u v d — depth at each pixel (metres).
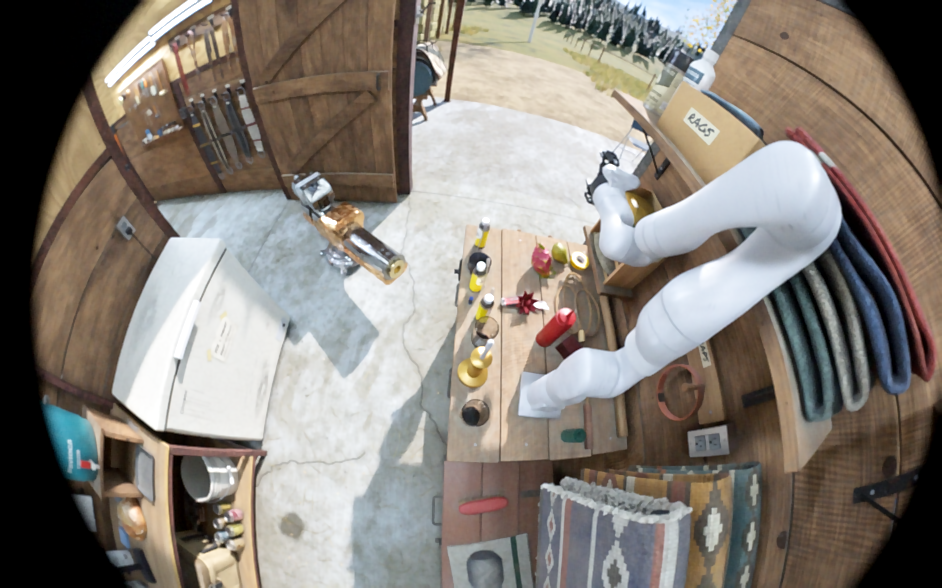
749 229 0.249
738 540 0.182
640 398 0.690
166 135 0.847
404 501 1.128
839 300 0.121
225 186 1.733
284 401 1.209
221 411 0.733
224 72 0.778
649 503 0.252
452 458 0.595
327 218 1.360
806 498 0.142
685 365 0.509
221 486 0.631
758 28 0.170
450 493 0.876
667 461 0.521
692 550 0.189
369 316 1.593
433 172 2.398
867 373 0.068
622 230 0.405
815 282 0.144
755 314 0.221
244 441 1.007
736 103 0.342
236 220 1.680
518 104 3.852
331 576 0.772
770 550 0.150
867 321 0.076
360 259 1.466
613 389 0.425
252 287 0.999
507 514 0.870
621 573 0.177
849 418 0.121
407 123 1.571
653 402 0.633
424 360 1.542
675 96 0.350
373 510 1.061
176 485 0.526
